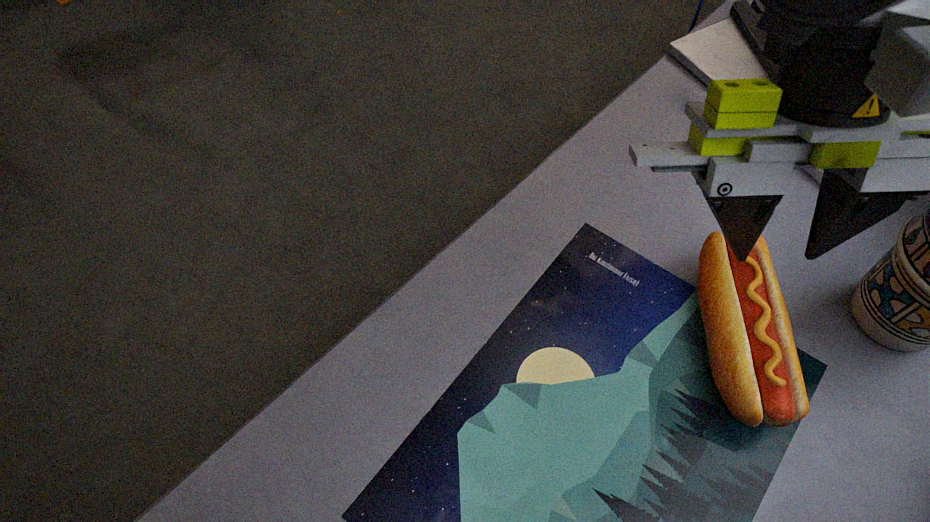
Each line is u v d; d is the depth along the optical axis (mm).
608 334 445
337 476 391
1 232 1516
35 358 1331
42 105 1762
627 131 557
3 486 1185
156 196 1578
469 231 496
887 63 228
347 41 1917
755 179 319
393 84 1809
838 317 453
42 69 1847
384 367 431
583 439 403
